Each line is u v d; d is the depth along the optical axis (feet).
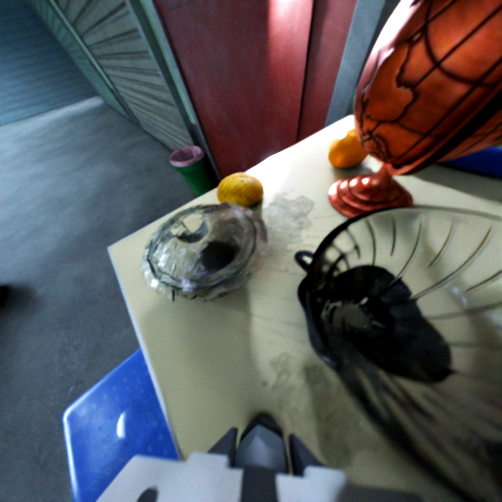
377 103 0.336
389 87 0.306
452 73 0.247
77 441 0.998
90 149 8.046
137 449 0.945
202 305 0.523
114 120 10.436
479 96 0.250
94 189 5.711
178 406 0.392
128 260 0.674
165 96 3.514
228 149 2.837
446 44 0.238
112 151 7.483
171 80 2.928
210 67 1.872
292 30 1.082
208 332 0.475
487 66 0.228
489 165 0.612
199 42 1.752
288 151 0.978
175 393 0.407
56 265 3.884
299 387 0.381
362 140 0.433
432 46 0.247
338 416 0.346
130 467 0.181
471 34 0.221
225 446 0.262
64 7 4.837
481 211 0.571
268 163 0.935
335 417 0.346
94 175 6.339
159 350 0.467
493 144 0.330
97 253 3.916
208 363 0.433
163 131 5.626
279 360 0.415
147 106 5.086
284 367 0.405
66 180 6.442
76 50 8.263
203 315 0.505
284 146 1.810
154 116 5.234
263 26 1.195
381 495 0.169
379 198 0.576
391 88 0.304
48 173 7.096
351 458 0.313
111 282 3.382
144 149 7.085
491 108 0.237
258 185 0.703
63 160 7.722
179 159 3.944
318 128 1.403
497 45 0.215
